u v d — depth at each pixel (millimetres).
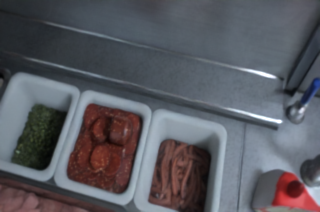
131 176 592
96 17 642
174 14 581
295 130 636
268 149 619
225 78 646
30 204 594
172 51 665
